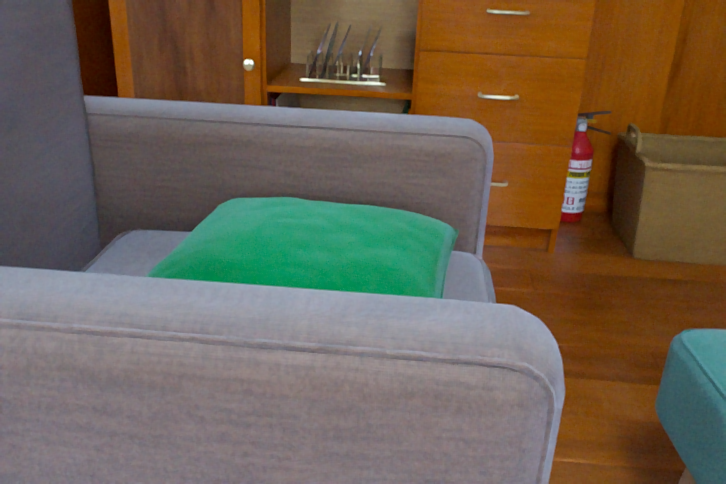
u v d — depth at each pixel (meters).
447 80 1.910
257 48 1.917
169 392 0.513
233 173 1.103
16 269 0.572
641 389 1.484
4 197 0.868
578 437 1.332
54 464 0.550
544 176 1.995
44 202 0.960
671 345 1.077
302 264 0.769
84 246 1.083
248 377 0.507
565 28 1.832
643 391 1.478
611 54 2.251
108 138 1.098
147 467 0.541
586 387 1.483
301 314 0.523
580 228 2.308
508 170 1.997
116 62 1.964
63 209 1.012
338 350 0.503
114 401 0.521
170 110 1.098
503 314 0.535
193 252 0.789
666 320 1.763
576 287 1.911
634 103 2.306
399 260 0.802
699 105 2.292
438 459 0.520
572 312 1.781
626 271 2.018
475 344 0.504
